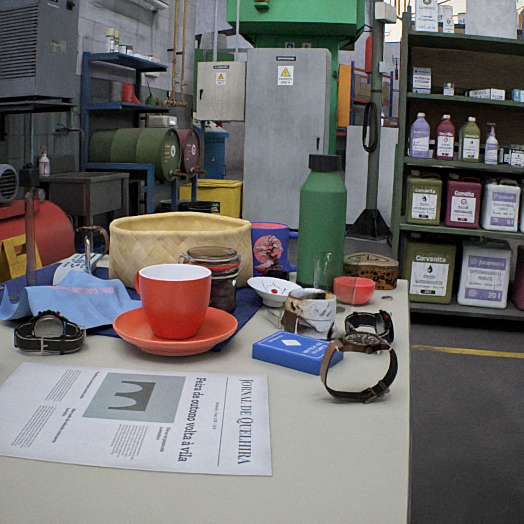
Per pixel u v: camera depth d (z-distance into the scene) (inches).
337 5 227.99
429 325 127.28
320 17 230.22
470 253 123.40
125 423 20.85
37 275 41.75
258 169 228.93
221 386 24.55
